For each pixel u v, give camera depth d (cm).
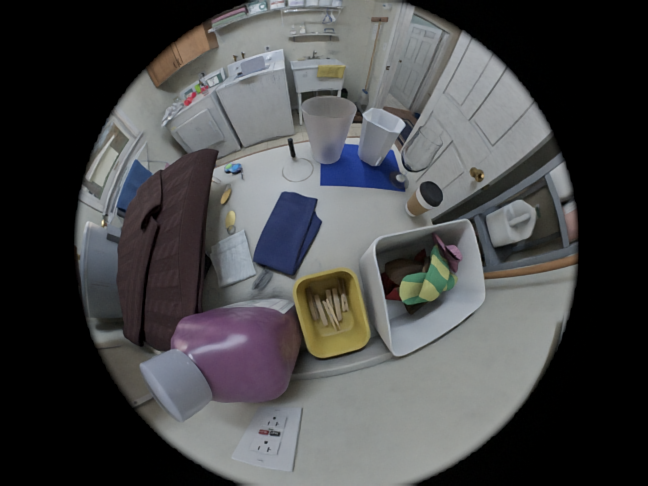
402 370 16.9
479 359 9.5
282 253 32.4
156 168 73.1
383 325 19.9
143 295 16.7
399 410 9.0
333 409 12.1
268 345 11.8
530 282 12.2
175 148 96.0
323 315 29.5
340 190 37.5
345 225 35.5
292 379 19.7
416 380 13.3
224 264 31.9
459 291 26.4
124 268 17.6
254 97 88.0
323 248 34.1
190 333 9.7
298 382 19.5
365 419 9.2
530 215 16.3
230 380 8.2
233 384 8.1
